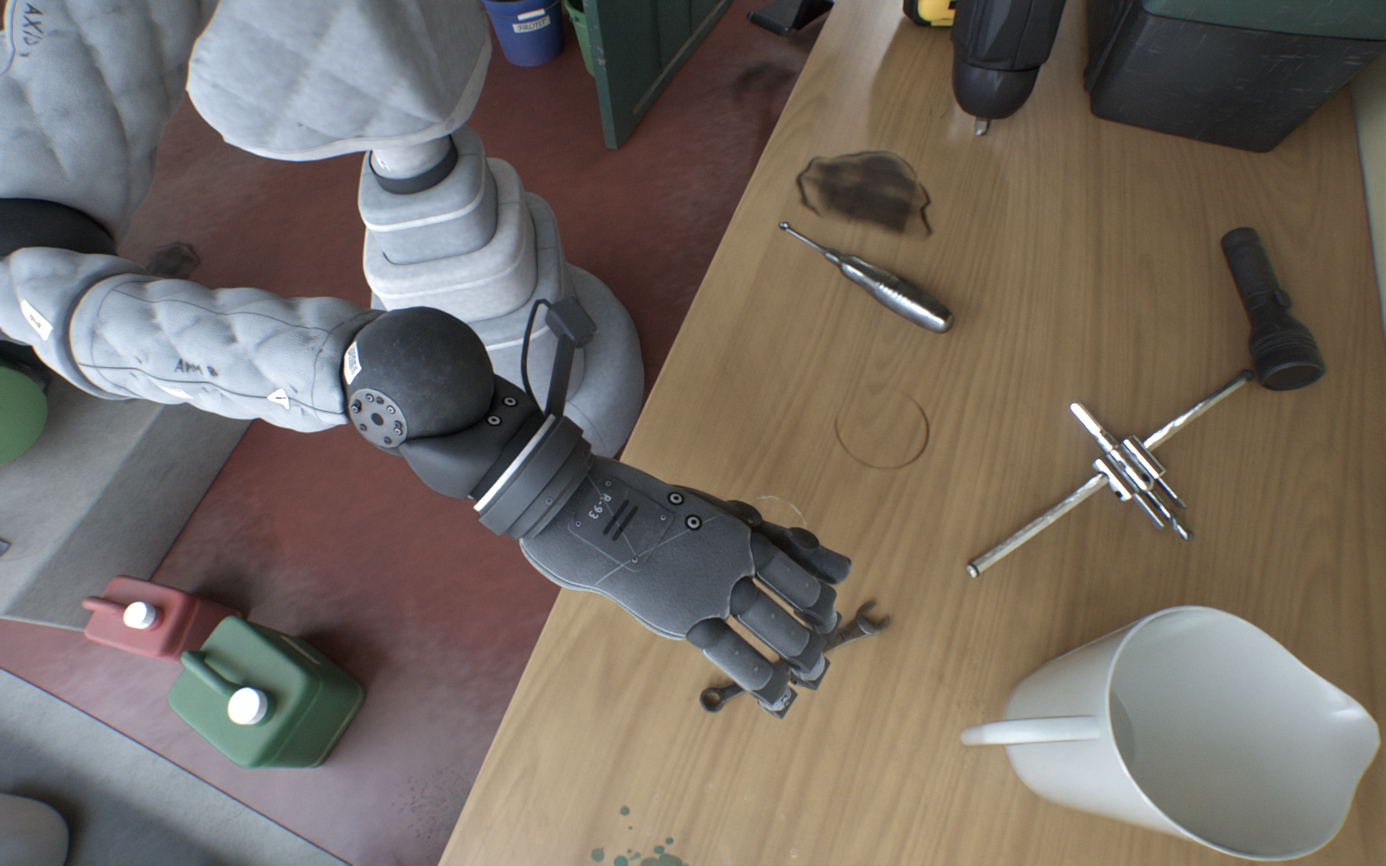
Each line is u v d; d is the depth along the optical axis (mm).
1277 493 493
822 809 413
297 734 1112
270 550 1444
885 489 510
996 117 638
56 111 359
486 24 831
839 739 432
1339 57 564
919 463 518
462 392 303
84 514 1226
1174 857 389
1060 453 517
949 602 470
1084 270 597
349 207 1910
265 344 304
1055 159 663
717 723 441
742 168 1904
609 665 460
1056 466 512
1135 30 598
